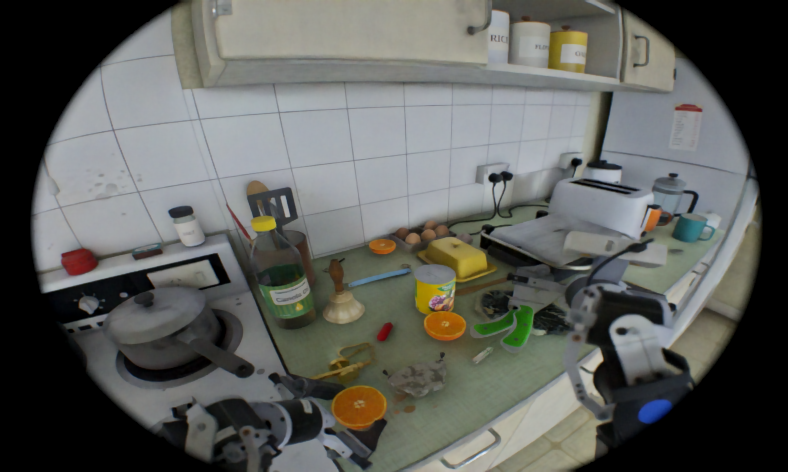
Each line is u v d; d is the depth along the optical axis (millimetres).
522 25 586
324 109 666
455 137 885
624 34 639
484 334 507
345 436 292
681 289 932
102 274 512
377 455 331
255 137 621
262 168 658
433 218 991
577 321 211
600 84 746
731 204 902
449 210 1012
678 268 701
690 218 850
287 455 328
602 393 245
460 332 508
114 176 518
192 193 607
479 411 388
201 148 579
